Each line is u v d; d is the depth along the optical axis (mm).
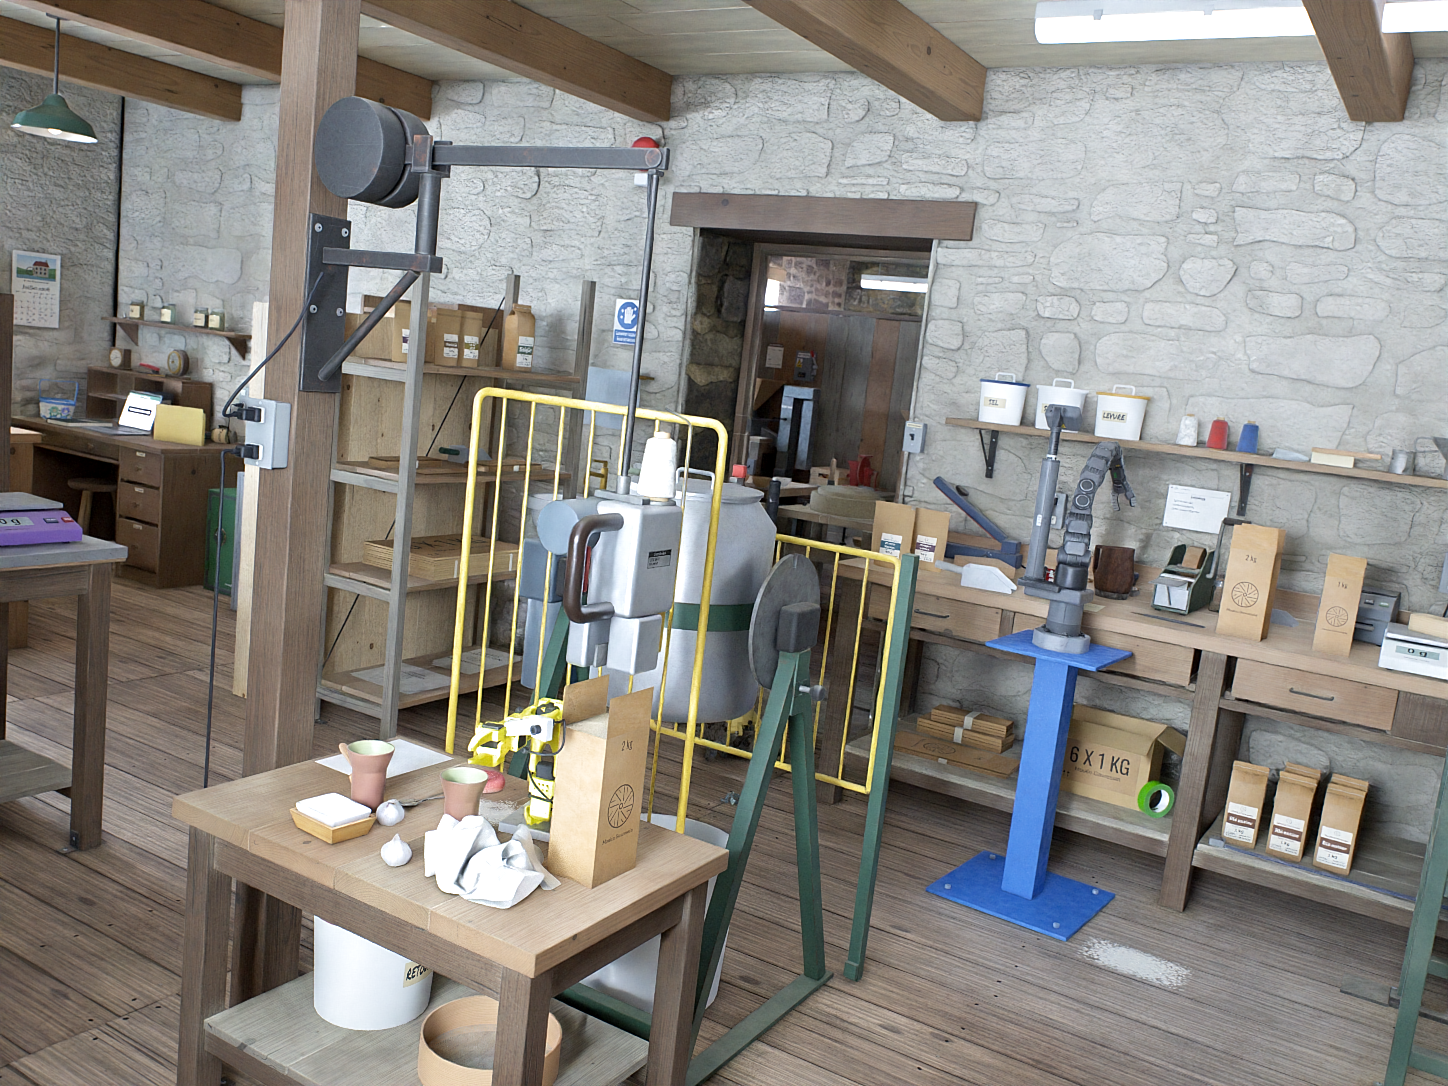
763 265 5936
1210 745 3828
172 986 2849
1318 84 4194
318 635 2593
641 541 2052
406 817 2375
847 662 4452
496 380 6097
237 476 6977
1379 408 4175
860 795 4660
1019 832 3848
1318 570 4304
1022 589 4280
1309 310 4264
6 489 3675
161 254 7441
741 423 6016
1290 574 4343
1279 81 4254
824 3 3650
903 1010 3110
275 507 2495
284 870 2252
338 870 2121
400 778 2573
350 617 5019
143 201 7486
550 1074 2290
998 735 4641
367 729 4783
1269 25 3318
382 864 2157
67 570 3310
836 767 4505
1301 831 3812
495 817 2421
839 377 10178
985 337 4854
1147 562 4597
